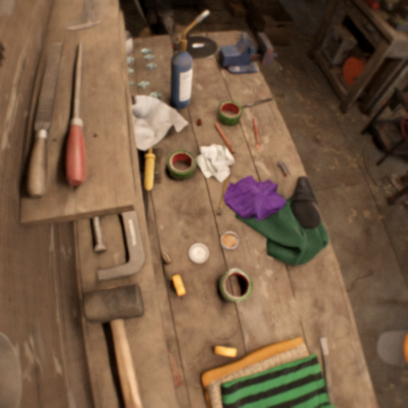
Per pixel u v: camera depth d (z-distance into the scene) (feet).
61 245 1.543
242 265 2.802
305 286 2.746
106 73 1.428
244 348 2.470
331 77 7.859
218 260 2.808
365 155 7.209
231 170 3.242
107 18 1.661
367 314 5.437
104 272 1.675
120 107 1.331
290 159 3.368
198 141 3.376
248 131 3.494
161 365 1.528
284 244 2.823
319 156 7.043
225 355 2.433
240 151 3.359
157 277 2.698
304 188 3.157
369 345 5.155
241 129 3.499
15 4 1.140
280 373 2.301
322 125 7.504
